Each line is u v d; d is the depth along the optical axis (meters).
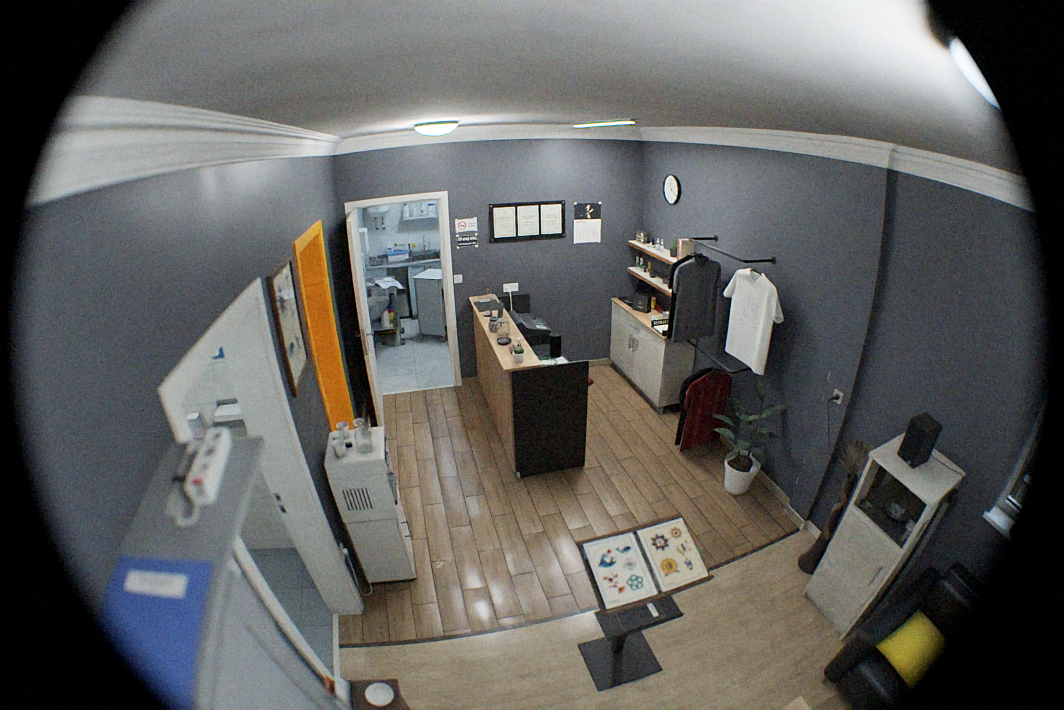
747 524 3.066
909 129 1.092
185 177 1.015
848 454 2.281
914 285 1.929
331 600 2.342
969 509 1.488
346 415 3.745
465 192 4.497
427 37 0.670
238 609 0.544
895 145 1.724
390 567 2.649
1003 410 1.328
